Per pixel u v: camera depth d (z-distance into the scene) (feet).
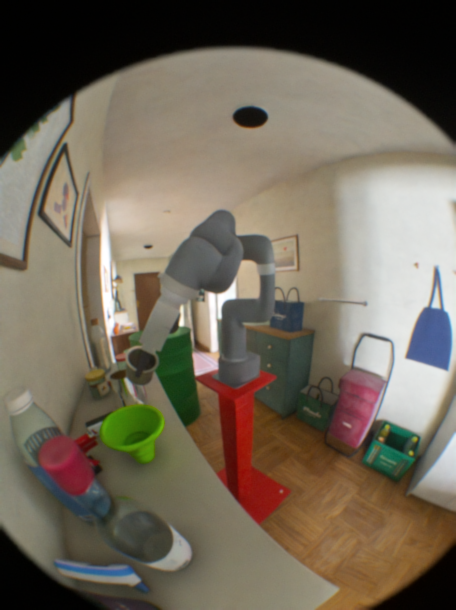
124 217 6.410
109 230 7.380
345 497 2.551
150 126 1.626
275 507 2.680
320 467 3.561
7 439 0.298
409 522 1.122
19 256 0.538
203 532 0.581
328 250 4.368
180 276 0.940
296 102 1.057
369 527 1.592
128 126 1.366
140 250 13.282
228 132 2.310
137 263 16.453
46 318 1.155
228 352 2.001
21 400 0.316
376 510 1.907
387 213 2.577
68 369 1.624
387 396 3.603
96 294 5.115
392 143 1.111
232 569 0.370
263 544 0.507
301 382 5.627
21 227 0.447
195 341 14.459
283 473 3.579
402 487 2.107
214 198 6.190
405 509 1.508
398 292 3.032
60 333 1.520
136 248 12.404
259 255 1.524
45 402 0.896
